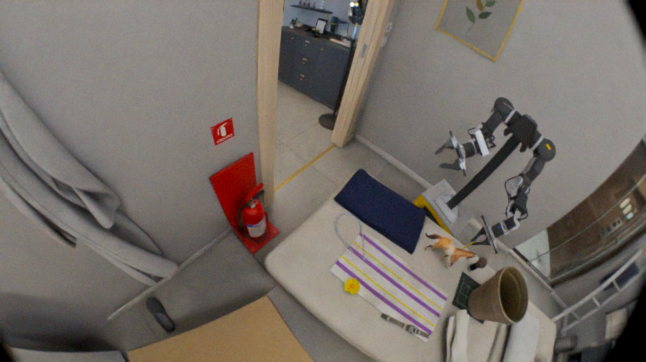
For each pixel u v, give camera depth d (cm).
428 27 110.2
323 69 220.8
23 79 11.7
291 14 247.0
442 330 50.1
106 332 57.5
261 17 54.2
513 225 49.9
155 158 56.2
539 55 62.3
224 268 112.4
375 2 105.2
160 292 90.6
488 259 131.9
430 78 130.9
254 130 90.2
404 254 72.9
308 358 51.2
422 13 106.9
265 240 129.0
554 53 52.9
